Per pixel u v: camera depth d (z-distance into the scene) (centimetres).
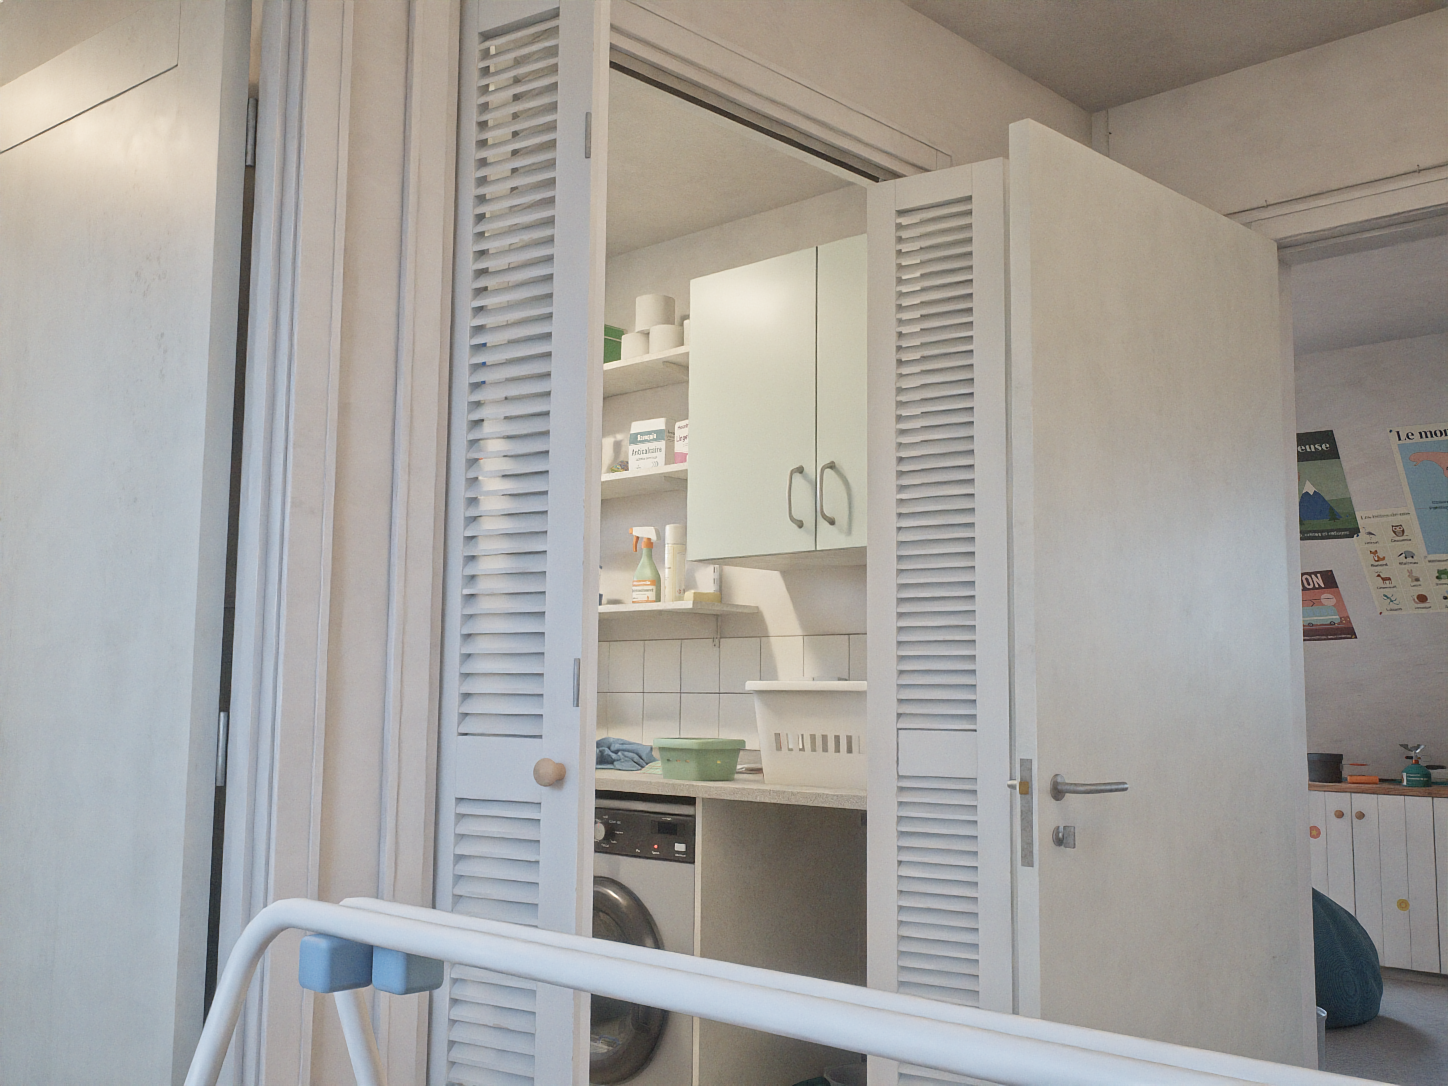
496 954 52.4
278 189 182.5
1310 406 567.8
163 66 196.3
